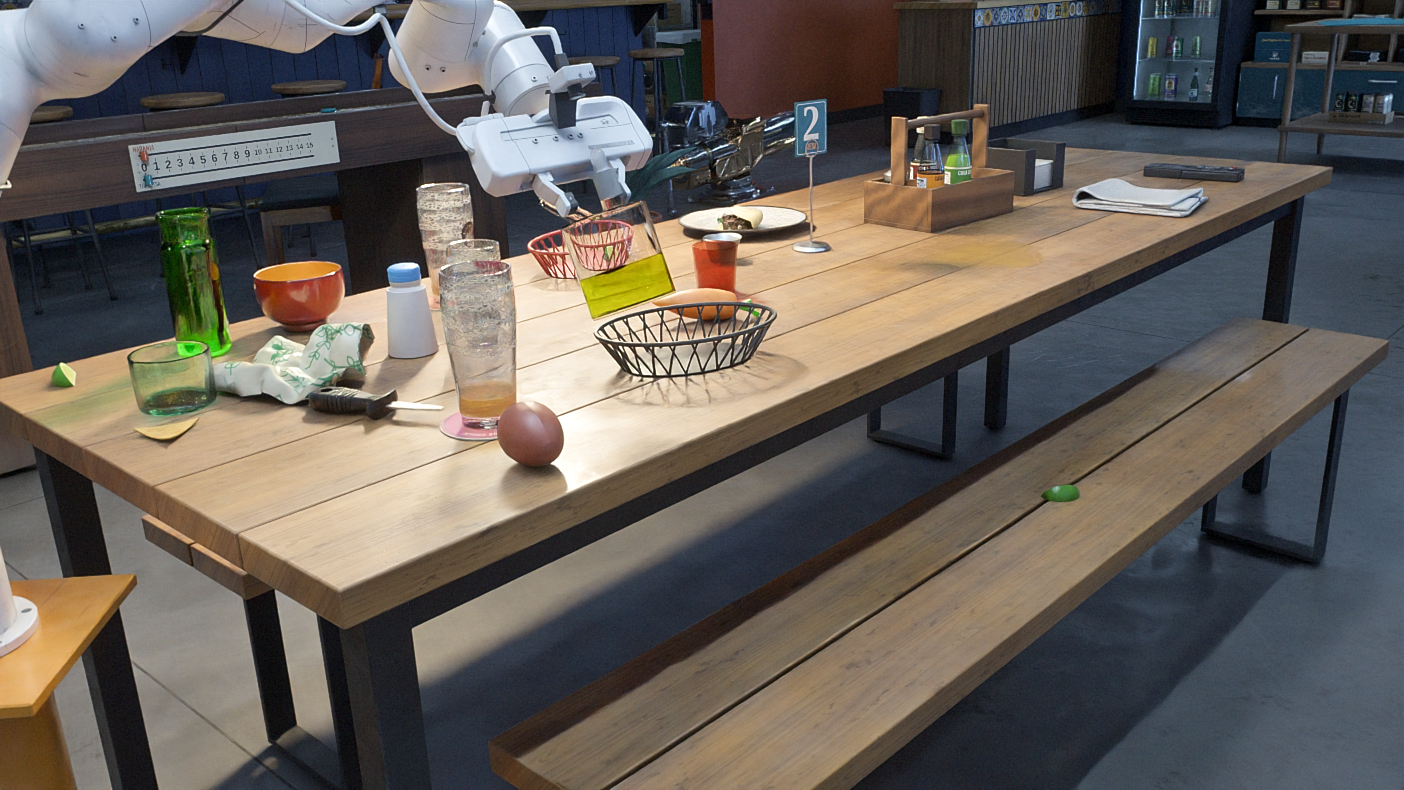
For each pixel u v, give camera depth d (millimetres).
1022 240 2001
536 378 1392
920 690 1300
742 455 1338
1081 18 9098
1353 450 3042
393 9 6014
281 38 1151
